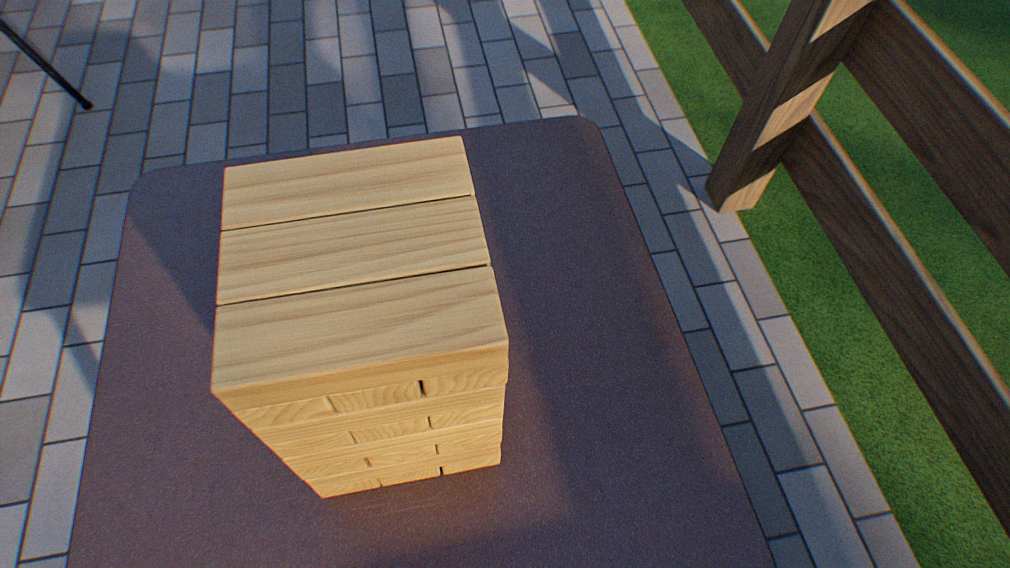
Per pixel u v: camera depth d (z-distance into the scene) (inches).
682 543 23.68
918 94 35.93
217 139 59.78
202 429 25.93
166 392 26.82
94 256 51.99
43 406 44.60
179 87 63.91
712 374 46.67
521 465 25.27
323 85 64.30
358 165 18.35
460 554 23.37
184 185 33.41
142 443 25.56
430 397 17.48
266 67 65.81
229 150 58.99
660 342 28.47
